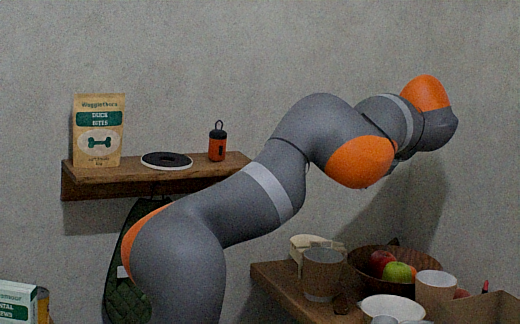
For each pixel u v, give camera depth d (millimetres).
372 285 2349
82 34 2141
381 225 2674
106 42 2172
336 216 2597
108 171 2150
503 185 2301
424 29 2545
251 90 2371
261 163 1845
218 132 2275
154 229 1756
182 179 2342
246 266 2517
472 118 2399
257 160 1860
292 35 2376
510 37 2250
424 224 2610
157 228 1755
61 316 2324
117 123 2165
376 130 1936
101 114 2144
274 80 2391
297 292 2360
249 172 1835
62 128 2186
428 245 2596
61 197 2220
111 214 2303
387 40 2503
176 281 1699
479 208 2389
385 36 2497
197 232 1747
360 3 2434
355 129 1885
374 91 2532
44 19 2093
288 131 1885
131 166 2201
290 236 2550
